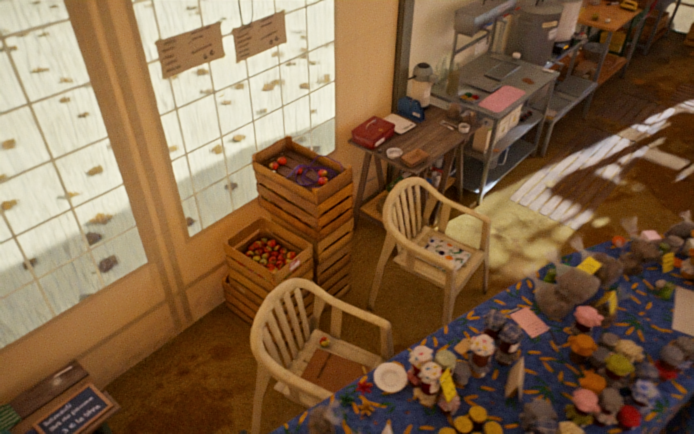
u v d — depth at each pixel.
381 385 2.299
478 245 4.093
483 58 4.663
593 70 5.714
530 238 4.164
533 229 4.244
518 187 4.649
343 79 3.586
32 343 2.659
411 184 3.348
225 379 3.189
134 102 2.499
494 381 2.347
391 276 3.832
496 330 2.314
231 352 3.329
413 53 4.099
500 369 2.393
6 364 2.606
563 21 4.862
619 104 5.769
